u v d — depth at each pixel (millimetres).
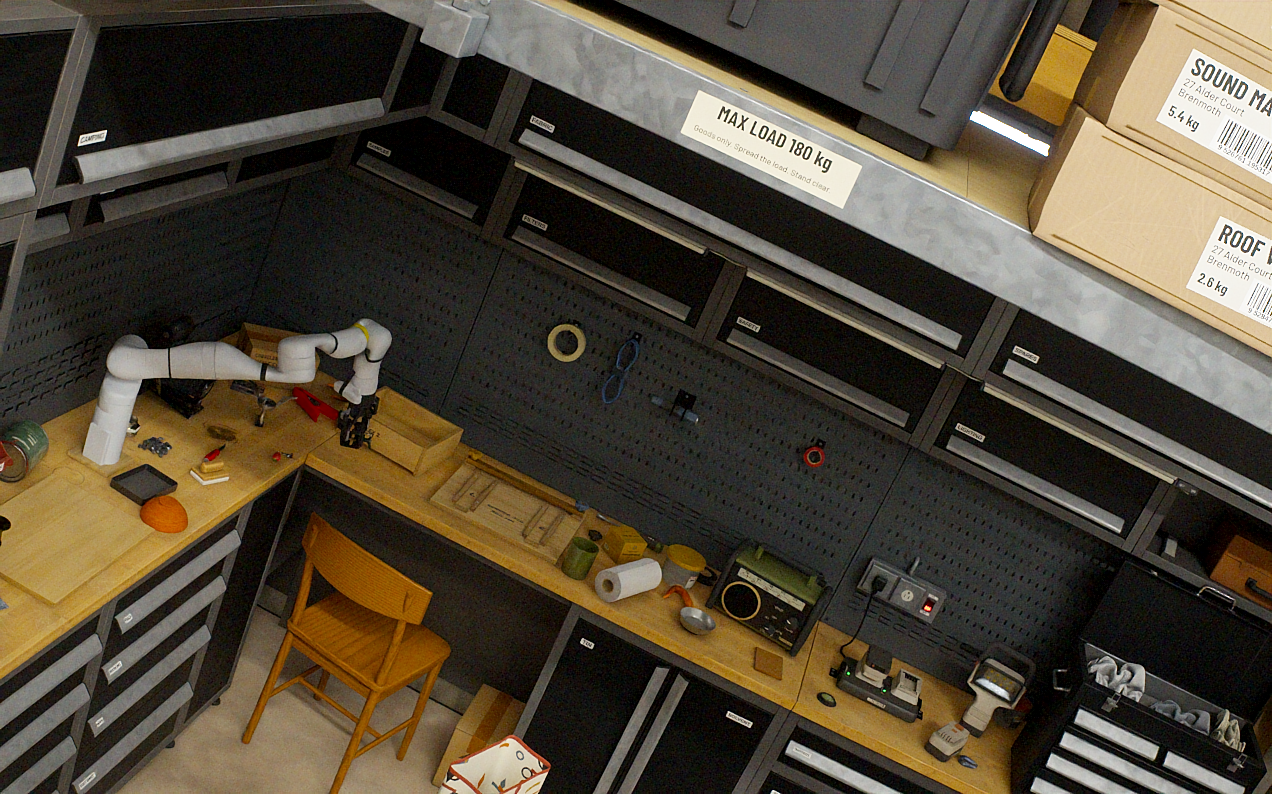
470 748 4325
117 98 2172
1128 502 3800
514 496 4216
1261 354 1493
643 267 3950
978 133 2402
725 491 4278
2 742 2827
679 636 3890
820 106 1774
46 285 3223
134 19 2105
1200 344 1507
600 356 4342
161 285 3822
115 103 2173
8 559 2936
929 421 3873
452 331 4348
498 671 4708
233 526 3683
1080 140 1465
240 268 4294
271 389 4237
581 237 3969
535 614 4616
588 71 1588
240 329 4519
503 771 2871
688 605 4035
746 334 3929
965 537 4138
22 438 3209
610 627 3907
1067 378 3431
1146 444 3397
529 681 4690
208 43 2372
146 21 2142
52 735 3083
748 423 4203
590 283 3998
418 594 3837
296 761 4228
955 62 1588
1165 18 1403
